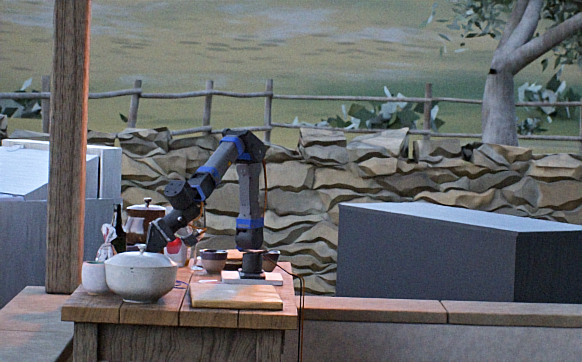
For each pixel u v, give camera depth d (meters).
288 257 10.367
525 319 5.722
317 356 5.715
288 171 10.366
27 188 6.700
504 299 6.137
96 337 4.411
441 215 6.666
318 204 10.366
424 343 5.720
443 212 6.821
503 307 5.861
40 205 6.683
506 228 6.177
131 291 4.452
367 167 10.320
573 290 6.240
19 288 6.631
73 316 4.370
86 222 6.864
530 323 5.723
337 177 10.367
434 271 6.507
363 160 10.322
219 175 4.848
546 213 10.370
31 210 6.651
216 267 5.208
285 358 5.713
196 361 4.439
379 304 5.834
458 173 10.363
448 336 5.720
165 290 4.486
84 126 5.748
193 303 4.433
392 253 6.750
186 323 4.376
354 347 5.716
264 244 10.363
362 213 6.935
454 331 5.719
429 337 5.719
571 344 5.730
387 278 6.779
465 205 10.368
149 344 4.434
